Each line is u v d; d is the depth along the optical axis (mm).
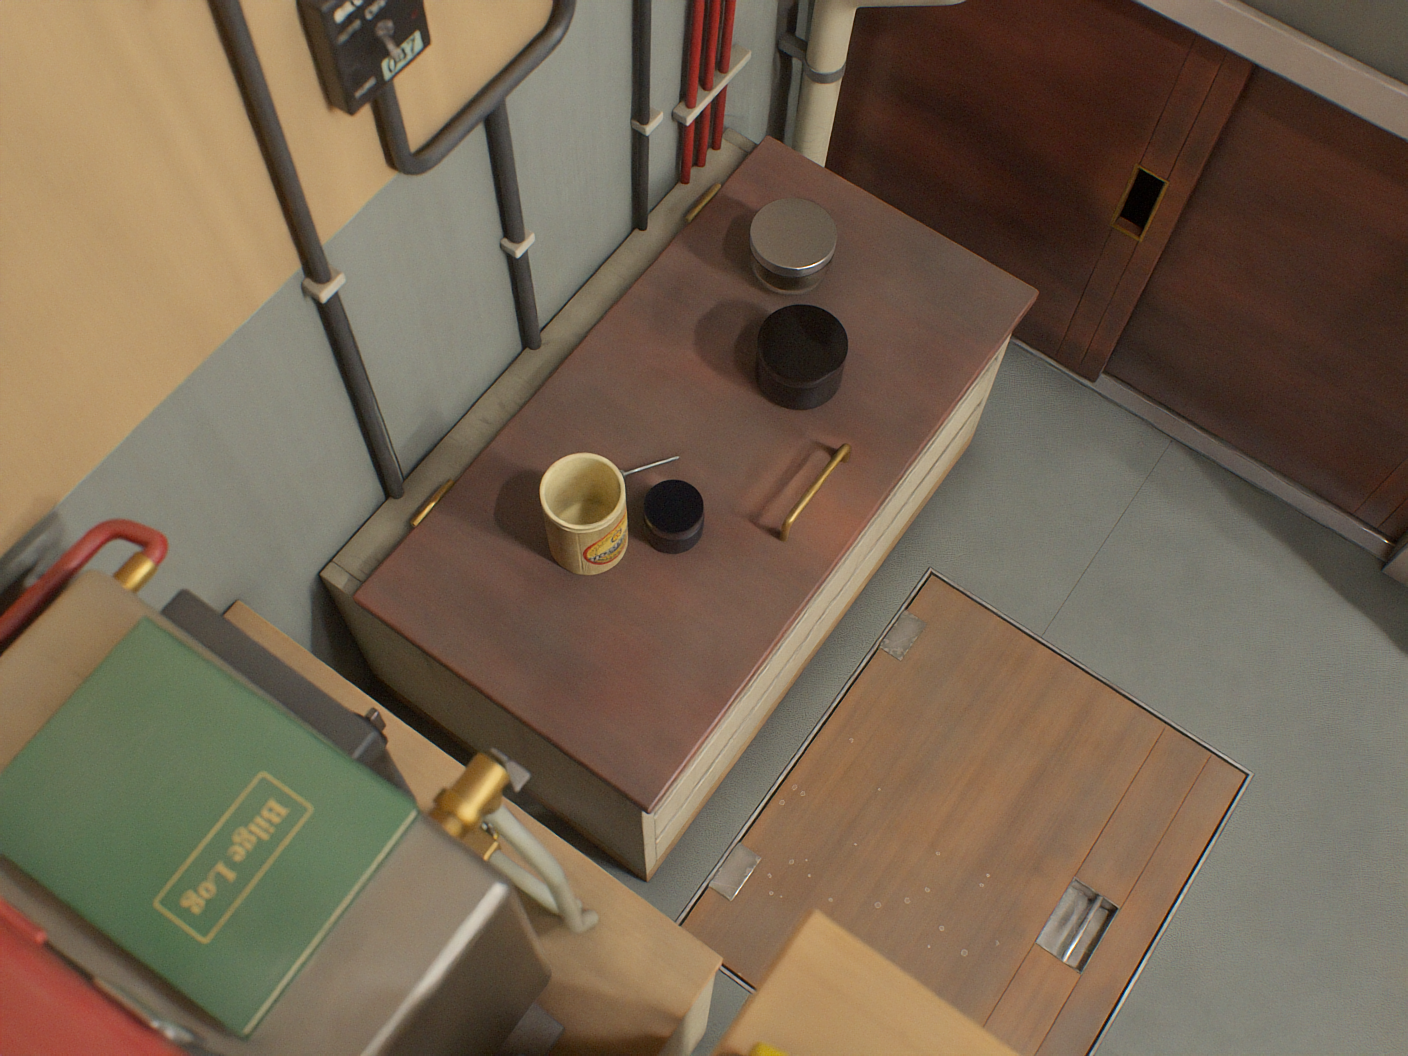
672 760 1361
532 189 1392
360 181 1146
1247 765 1734
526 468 1488
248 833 875
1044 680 1773
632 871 1662
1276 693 1774
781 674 1644
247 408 1189
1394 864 1688
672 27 1451
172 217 985
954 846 1685
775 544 1458
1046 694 1766
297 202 1064
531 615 1420
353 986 856
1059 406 1939
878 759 1727
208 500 1216
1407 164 1425
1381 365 1645
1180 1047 1597
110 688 912
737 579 1441
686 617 1423
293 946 847
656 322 1567
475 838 1197
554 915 1230
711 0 1463
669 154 1615
